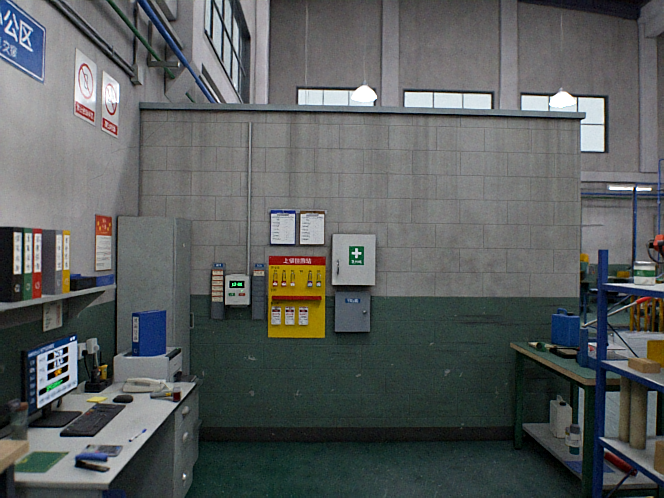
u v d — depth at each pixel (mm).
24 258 2105
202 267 4245
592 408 3033
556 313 4345
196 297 4244
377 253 4293
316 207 4276
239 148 4254
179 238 3852
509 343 4331
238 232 4255
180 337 3907
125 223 3740
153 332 3475
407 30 15673
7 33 2351
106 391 2981
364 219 4289
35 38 2595
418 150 4303
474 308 4321
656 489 3061
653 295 2422
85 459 1939
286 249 4268
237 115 4253
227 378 4253
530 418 4339
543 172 4339
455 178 4314
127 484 2780
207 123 4245
